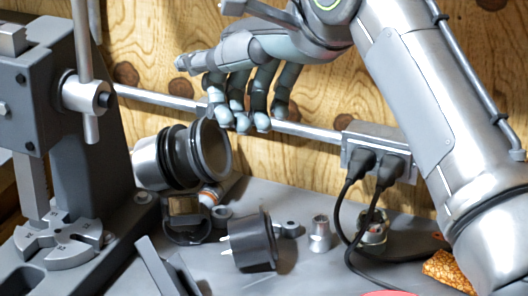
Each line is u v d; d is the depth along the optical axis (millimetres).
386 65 636
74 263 1031
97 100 919
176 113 1290
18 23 1275
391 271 1096
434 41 624
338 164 1218
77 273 1025
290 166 1252
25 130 919
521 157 574
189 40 1219
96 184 1073
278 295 1057
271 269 1100
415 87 612
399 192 1199
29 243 1043
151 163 1193
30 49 908
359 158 1112
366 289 1066
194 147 1161
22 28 895
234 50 792
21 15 1302
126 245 1102
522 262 525
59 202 1097
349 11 656
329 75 1157
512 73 1050
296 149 1234
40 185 989
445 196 591
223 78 866
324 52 731
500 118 589
